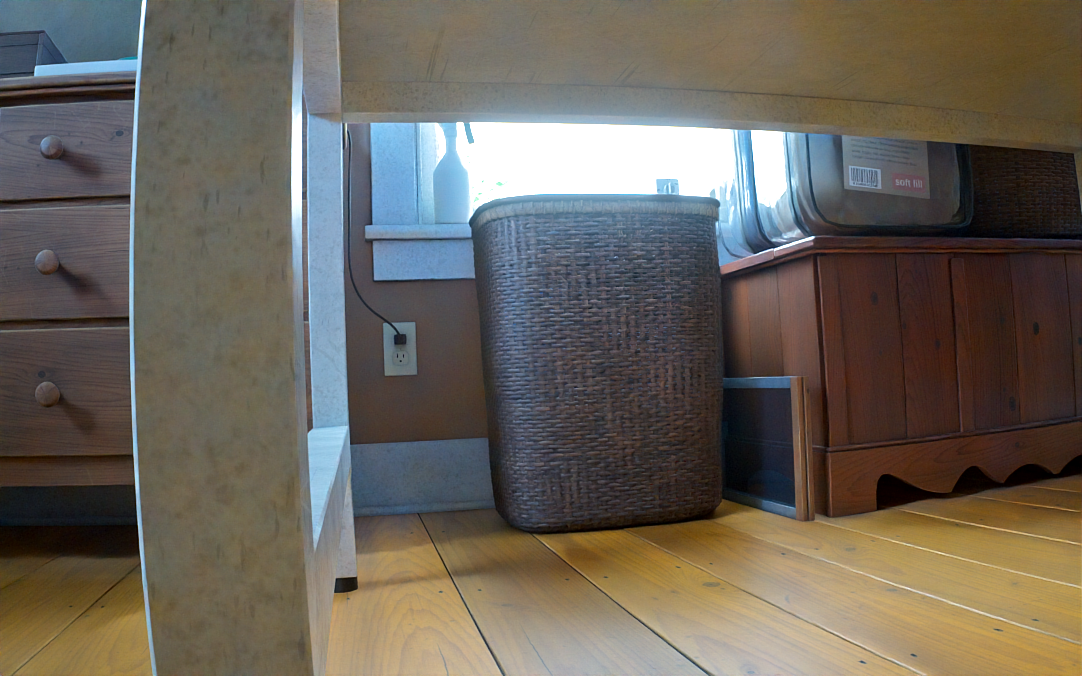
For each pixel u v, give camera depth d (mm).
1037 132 1406
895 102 1330
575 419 1459
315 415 1102
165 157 228
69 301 1242
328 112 1134
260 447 228
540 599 1030
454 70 1135
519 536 1464
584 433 1460
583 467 1458
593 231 1484
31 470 1213
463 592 1079
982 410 1553
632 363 1489
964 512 1358
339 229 1129
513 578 1149
